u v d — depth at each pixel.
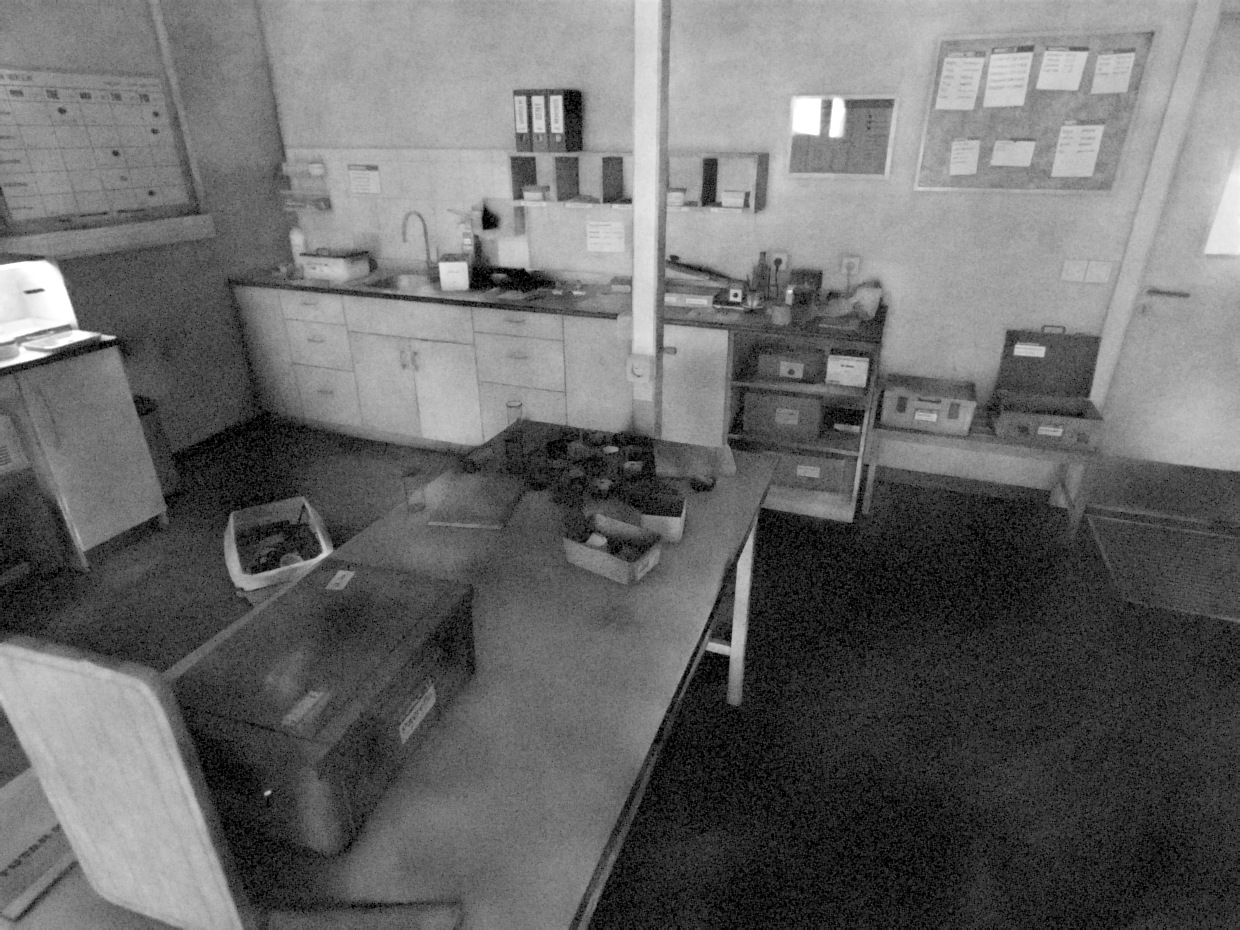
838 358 3.100
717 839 1.827
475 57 3.600
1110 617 2.650
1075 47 2.731
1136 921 1.634
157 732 0.636
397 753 0.951
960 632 2.574
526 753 1.012
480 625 1.273
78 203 3.226
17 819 0.912
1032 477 3.429
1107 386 3.158
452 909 0.792
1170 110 2.702
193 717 0.858
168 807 0.686
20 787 0.962
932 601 2.743
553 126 3.330
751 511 1.650
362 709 0.869
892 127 3.053
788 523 3.290
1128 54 2.683
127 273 3.489
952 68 2.896
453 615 1.060
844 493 3.309
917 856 1.782
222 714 0.860
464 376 3.690
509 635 1.248
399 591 1.089
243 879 0.843
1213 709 2.229
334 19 3.794
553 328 3.388
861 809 1.906
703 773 2.014
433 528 1.584
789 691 2.307
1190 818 1.878
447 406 3.810
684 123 3.364
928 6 2.854
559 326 3.372
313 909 0.803
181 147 3.647
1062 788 1.964
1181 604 2.716
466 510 1.646
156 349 3.685
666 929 1.622
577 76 3.456
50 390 2.690
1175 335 3.059
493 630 1.261
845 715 2.211
